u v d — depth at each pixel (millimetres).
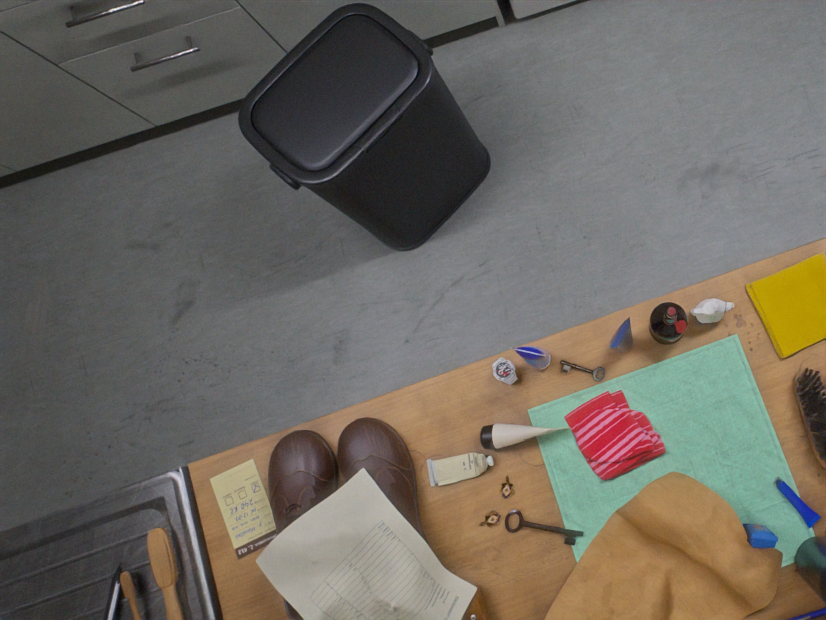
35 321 2260
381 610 1198
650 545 1289
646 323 1371
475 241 2307
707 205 2328
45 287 2281
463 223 2318
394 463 1273
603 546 1287
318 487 1265
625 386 1346
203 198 2337
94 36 1844
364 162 1734
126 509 1305
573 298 2270
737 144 2368
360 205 1872
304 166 1683
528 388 1348
